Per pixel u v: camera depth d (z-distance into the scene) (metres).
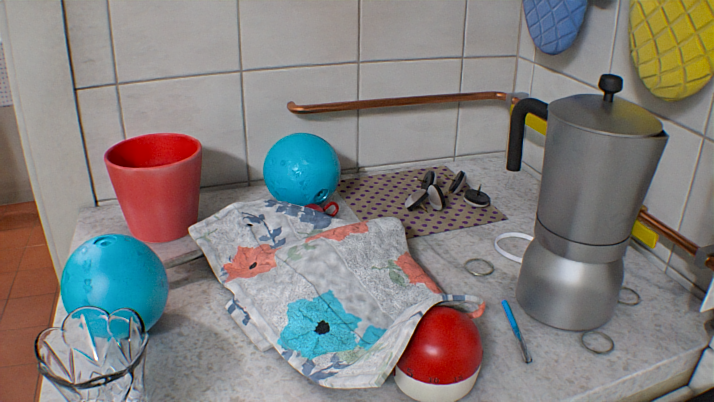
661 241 0.555
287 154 0.608
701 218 0.498
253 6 0.627
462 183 0.677
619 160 0.384
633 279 0.527
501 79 0.779
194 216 0.597
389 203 0.672
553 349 0.438
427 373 0.365
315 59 0.680
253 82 0.668
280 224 0.561
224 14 0.620
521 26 0.751
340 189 0.706
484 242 0.594
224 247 0.540
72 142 0.618
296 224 0.564
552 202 0.431
